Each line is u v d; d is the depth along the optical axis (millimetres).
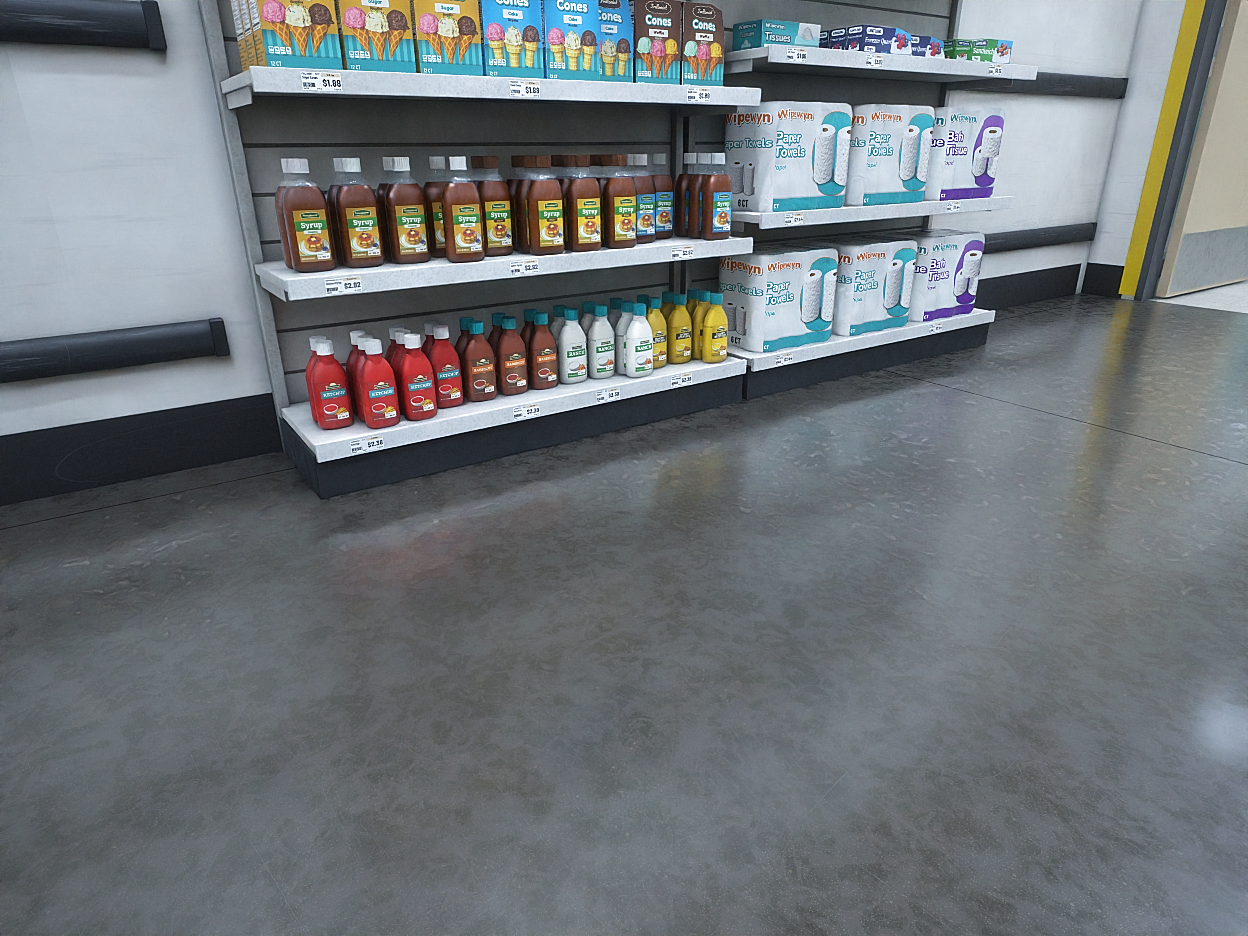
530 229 1777
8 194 1496
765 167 2107
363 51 1450
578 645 1161
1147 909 752
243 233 1717
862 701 1038
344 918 751
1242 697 1038
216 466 1841
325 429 1696
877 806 872
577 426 1973
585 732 988
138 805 884
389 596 1295
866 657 1127
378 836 841
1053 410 2170
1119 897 764
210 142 1652
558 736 982
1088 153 3538
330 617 1238
